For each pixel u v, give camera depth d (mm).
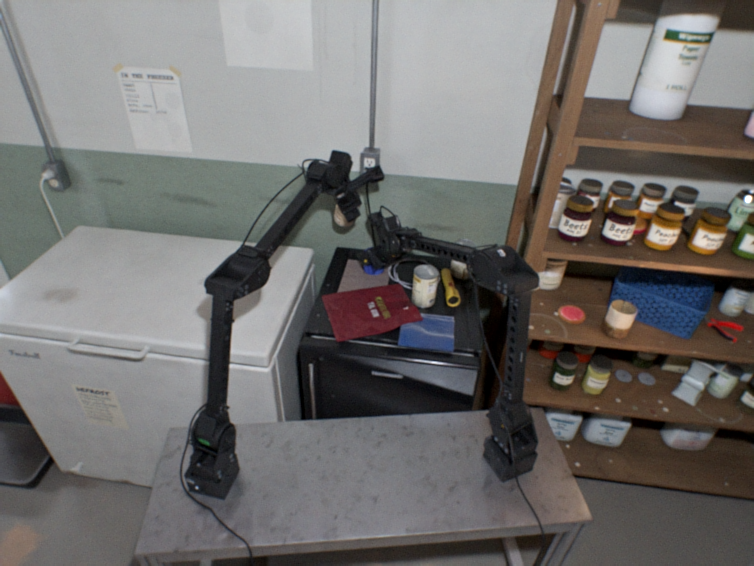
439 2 1367
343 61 1496
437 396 1450
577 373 1812
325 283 1648
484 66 1447
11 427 2147
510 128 1541
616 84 1423
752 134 1163
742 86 1376
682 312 1491
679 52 1194
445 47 1432
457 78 1477
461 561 1748
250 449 1302
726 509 1924
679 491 1983
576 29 1356
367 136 1624
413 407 1494
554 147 1182
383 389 1466
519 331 1093
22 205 2004
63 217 2009
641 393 1740
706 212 1316
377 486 1226
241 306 1526
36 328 1439
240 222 1898
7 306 1498
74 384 1579
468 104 1517
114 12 1507
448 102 1522
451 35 1411
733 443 2019
